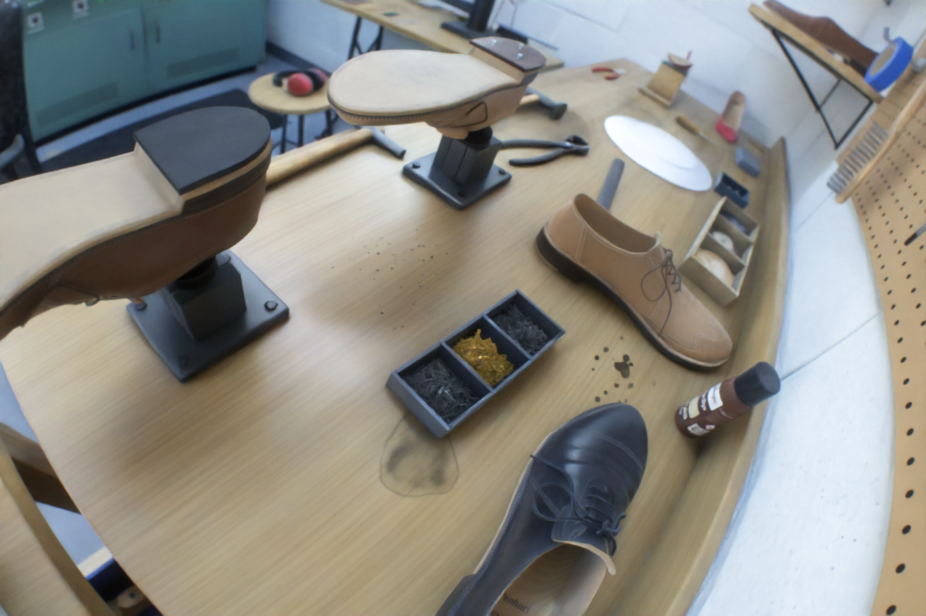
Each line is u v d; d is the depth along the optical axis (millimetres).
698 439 396
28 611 163
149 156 223
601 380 422
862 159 351
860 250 372
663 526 326
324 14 2143
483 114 434
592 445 330
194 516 262
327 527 283
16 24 563
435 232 507
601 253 462
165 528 250
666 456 377
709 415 361
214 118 249
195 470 285
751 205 804
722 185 765
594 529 241
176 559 237
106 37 1515
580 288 501
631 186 693
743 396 327
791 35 531
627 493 304
